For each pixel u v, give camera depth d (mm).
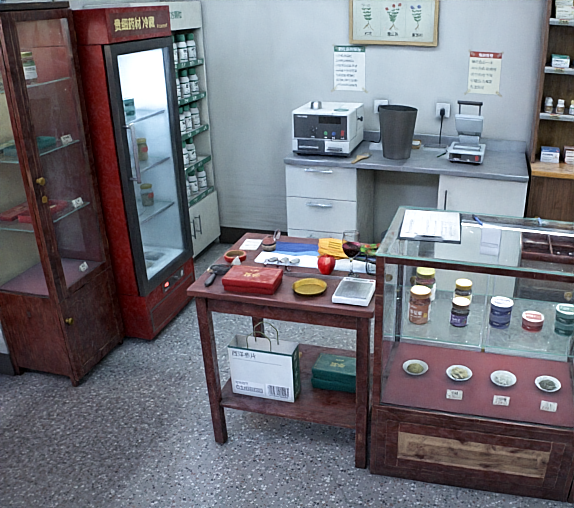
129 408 2742
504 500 2253
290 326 3454
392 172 4012
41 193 2455
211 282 2223
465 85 3661
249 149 4189
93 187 2811
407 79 3727
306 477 2370
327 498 2268
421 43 3584
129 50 2682
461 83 3661
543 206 3468
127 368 3040
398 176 4015
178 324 3459
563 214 3460
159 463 2418
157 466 2401
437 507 2227
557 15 3134
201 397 2835
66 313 2715
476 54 3558
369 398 2495
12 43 2167
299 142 3553
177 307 3498
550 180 3390
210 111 4126
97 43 2542
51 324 2730
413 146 3762
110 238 3002
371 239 4197
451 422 2184
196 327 3431
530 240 2051
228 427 2641
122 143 2741
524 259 1913
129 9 2636
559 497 2231
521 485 2245
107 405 2757
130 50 2690
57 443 2501
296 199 3646
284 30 3758
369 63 3736
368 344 2146
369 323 2118
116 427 2615
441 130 3824
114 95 2638
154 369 3039
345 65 3774
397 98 3797
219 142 4217
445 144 3842
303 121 3494
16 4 2166
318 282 2225
